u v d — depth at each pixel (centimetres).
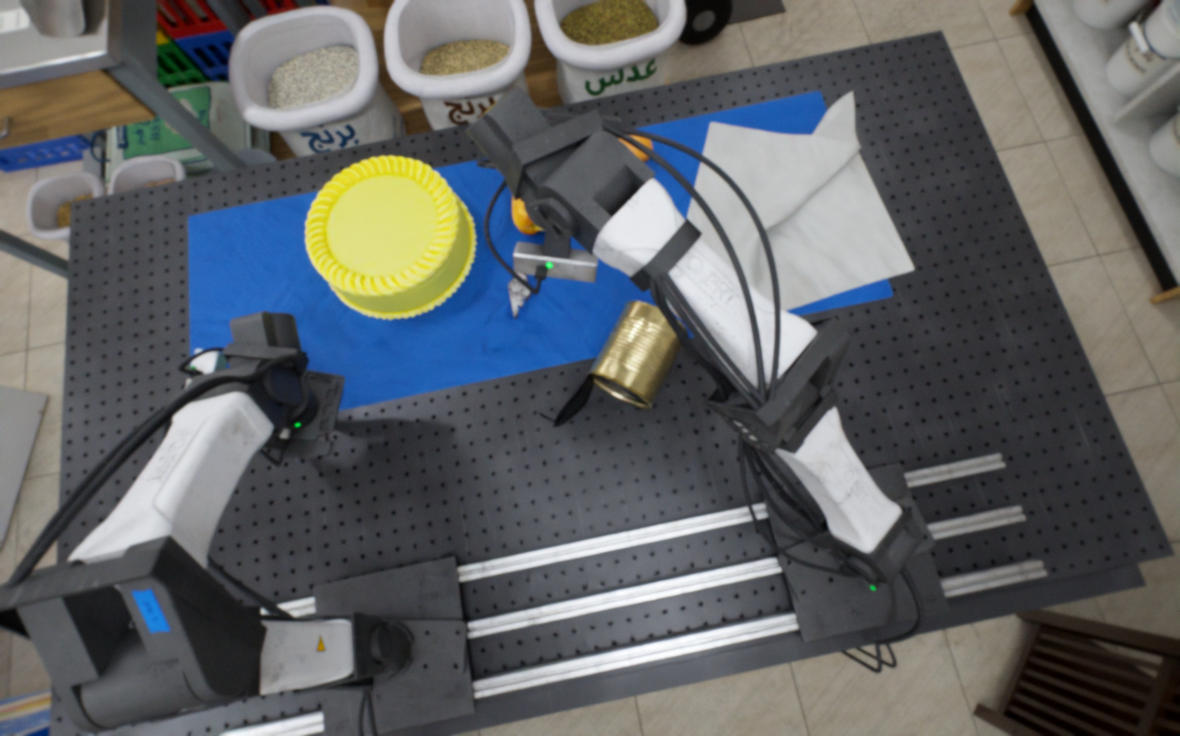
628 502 79.9
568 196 42.6
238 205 94.1
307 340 87.6
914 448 80.3
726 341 43.8
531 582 77.6
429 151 96.0
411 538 79.7
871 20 189.5
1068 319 84.3
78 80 94.1
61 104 97.7
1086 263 165.3
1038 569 74.2
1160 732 99.6
